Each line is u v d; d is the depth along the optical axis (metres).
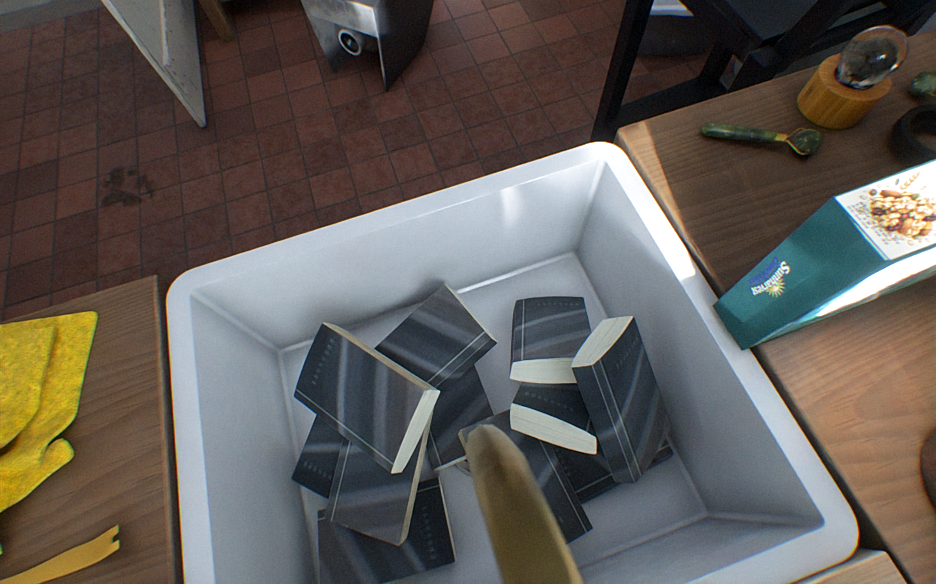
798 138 0.565
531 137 1.803
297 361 0.778
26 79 2.126
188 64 1.941
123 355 0.523
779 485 0.473
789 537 0.429
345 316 0.760
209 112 1.966
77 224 1.761
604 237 0.689
